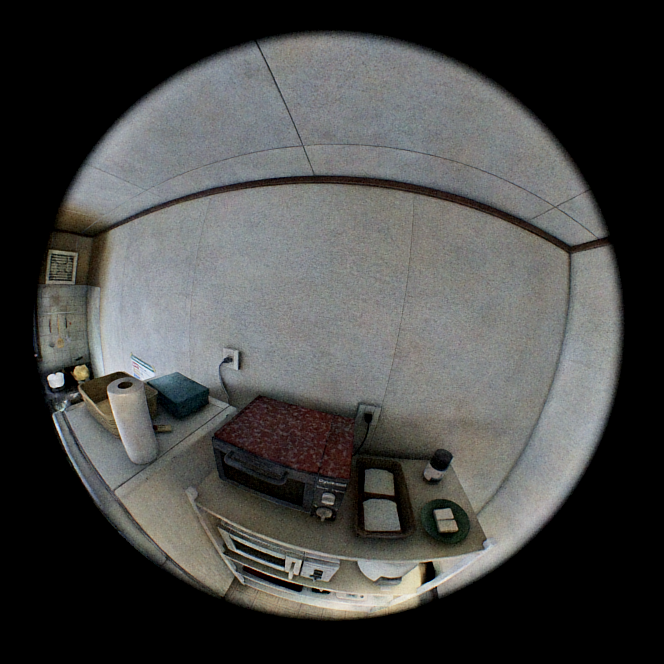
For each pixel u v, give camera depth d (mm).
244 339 715
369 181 565
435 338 595
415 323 603
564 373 442
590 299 332
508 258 512
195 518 374
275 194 639
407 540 286
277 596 434
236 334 719
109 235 913
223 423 602
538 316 502
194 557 293
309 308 658
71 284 853
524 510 348
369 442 669
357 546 280
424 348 605
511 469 560
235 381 743
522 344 528
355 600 337
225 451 370
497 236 512
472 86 125
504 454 566
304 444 428
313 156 481
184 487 366
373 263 608
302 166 540
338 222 613
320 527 334
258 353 709
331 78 193
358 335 639
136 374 916
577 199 204
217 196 684
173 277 764
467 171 379
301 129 360
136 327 867
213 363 757
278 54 129
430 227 560
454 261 558
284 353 690
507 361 547
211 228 701
